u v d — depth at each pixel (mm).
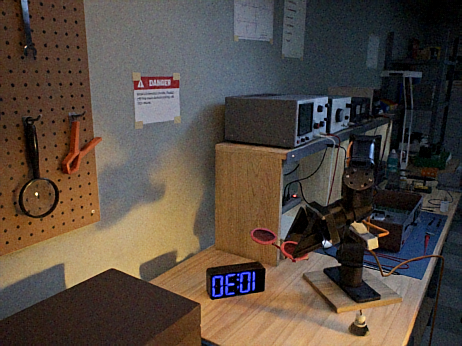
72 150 883
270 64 1634
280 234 1275
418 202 1609
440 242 1497
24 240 837
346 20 2287
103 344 663
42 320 723
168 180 1220
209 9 1259
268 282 1196
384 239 1406
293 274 1245
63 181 893
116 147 1032
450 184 2172
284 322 1006
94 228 1013
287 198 1844
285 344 925
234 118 1311
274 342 931
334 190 1851
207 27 1264
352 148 1154
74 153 881
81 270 999
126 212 1096
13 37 757
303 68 1904
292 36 1757
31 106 806
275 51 1653
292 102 1201
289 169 1947
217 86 1356
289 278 1221
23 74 783
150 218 1179
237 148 1274
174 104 1189
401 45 3520
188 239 1350
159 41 1102
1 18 734
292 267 1290
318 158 1861
